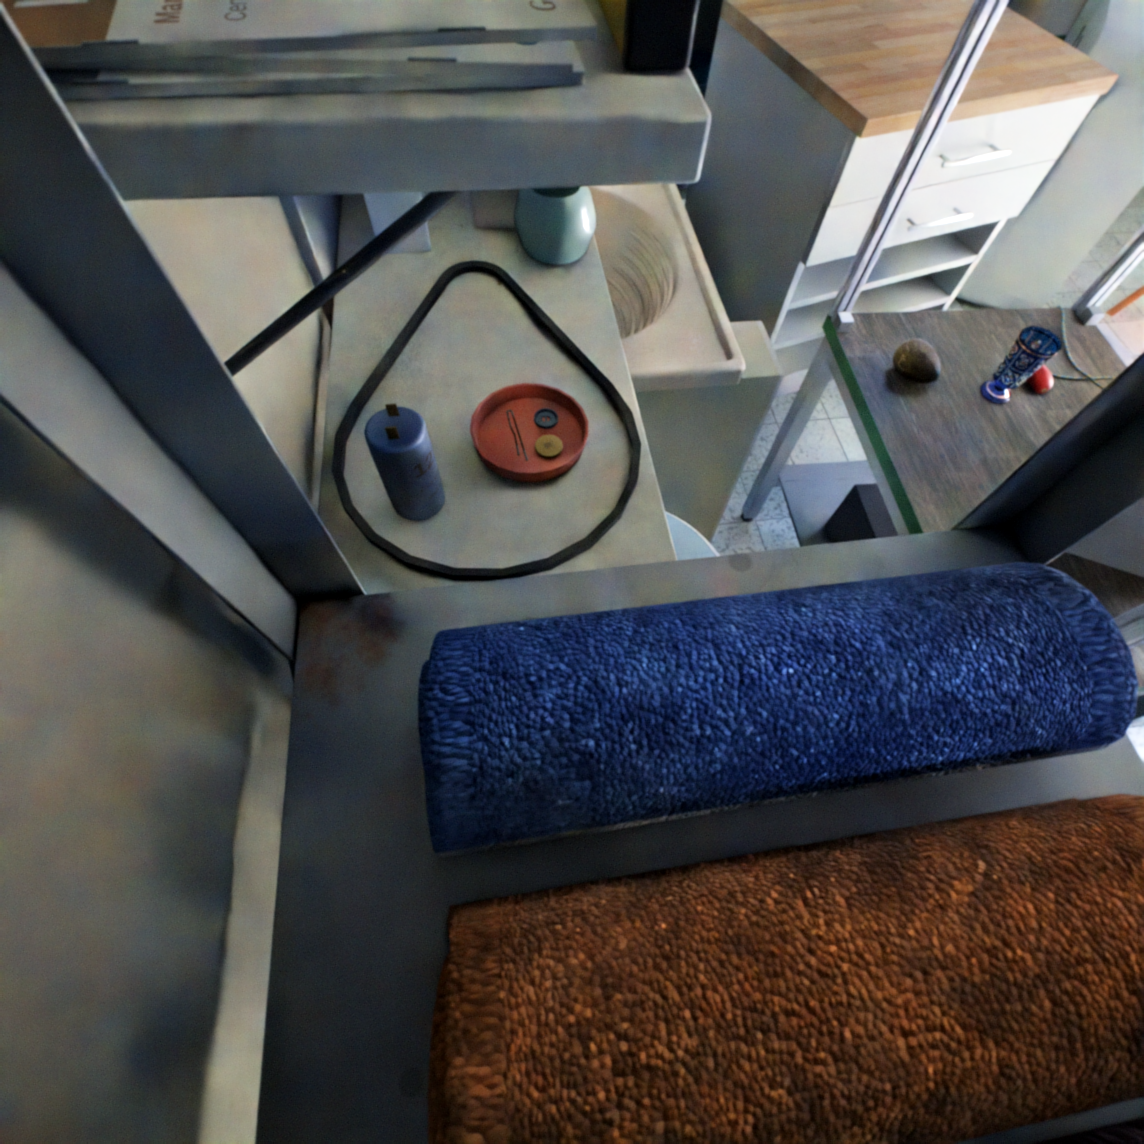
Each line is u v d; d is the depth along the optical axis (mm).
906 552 327
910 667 214
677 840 251
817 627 219
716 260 1956
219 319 305
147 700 214
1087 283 2597
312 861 240
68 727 176
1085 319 1294
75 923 171
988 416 1148
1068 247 2149
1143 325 2478
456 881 239
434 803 192
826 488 1676
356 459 412
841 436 2089
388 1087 208
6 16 104
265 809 294
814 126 1420
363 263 214
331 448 416
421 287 502
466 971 168
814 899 183
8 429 167
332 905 233
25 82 111
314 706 270
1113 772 275
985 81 1402
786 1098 156
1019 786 269
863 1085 158
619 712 200
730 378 986
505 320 488
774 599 235
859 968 169
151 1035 197
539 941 176
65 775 173
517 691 200
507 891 239
